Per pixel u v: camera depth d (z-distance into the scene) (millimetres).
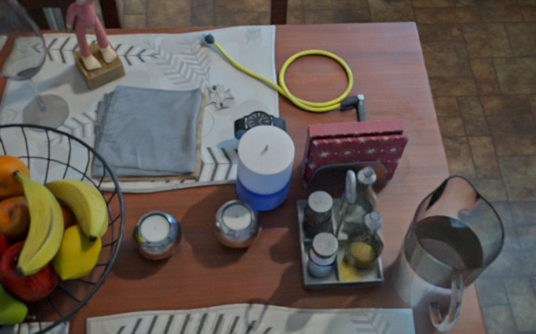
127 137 1010
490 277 1716
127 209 961
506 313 1669
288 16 2143
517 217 1807
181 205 967
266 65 1099
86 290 897
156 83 1074
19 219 890
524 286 1707
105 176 977
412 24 1161
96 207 856
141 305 890
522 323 1657
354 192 779
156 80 1077
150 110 1036
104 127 1018
